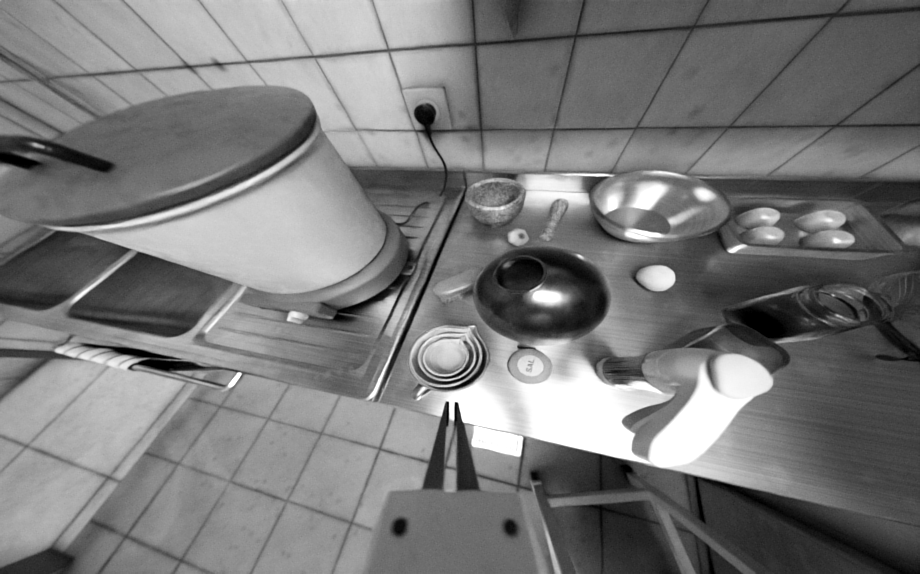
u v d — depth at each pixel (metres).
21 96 0.650
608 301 0.304
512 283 0.294
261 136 0.227
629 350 0.390
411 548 0.086
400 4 0.351
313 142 0.275
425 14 0.357
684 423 0.179
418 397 0.328
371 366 0.417
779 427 0.319
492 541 0.090
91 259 0.832
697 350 0.213
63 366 1.449
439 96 0.451
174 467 1.095
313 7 0.371
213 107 0.255
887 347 0.356
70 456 1.166
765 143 0.443
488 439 1.031
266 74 0.481
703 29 0.324
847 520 0.565
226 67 0.481
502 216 0.506
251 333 0.482
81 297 0.588
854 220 0.455
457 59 0.403
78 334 0.519
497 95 0.444
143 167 0.203
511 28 0.309
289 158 0.243
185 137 0.220
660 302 0.430
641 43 0.347
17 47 0.518
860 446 0.301
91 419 1.255
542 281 0.271
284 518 0.958
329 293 0.425
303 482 1.016
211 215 0.231
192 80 0.521
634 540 0.831
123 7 0.415
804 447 0.305
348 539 0.905
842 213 0.473
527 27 0.351
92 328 0.526
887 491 0.278
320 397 1.199
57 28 0.466
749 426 0.322
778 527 0.625
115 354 0.520
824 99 0.370
